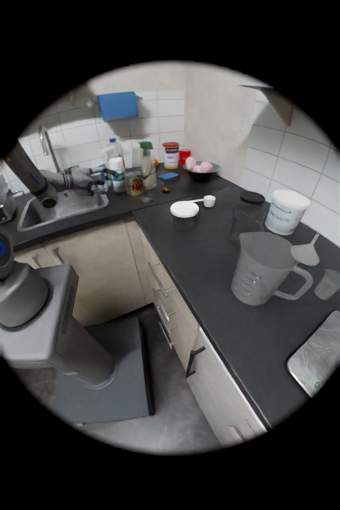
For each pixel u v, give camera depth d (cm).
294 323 36.4
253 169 79.2
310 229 62.2
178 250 54.7
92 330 96.0
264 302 40.7
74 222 68.1
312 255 51.9
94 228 73.1
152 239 59.0
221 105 81.2
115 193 86.6
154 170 85.0
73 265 79.7
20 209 80.2
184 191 86.2
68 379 76.8
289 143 58.9
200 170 90.2
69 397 70.8
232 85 69.3
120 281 101.1
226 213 70.3
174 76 90.3
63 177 61.4
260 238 58.3
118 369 81.4
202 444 76.4
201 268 49.0
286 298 41.2
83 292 93.3
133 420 86.3
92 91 79.1
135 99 82.2
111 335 94.0
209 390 54.4
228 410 42.4
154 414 83.9
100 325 98.2
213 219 67.2
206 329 36.7
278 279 45.6
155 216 69.6
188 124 112.3
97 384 74.1
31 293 35.7
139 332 95.3
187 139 120.1
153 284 98.7
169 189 84.3
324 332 32.5
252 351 32.8
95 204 107.5
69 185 63.2
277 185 70.8
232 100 73.9
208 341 40.2
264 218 67.5
